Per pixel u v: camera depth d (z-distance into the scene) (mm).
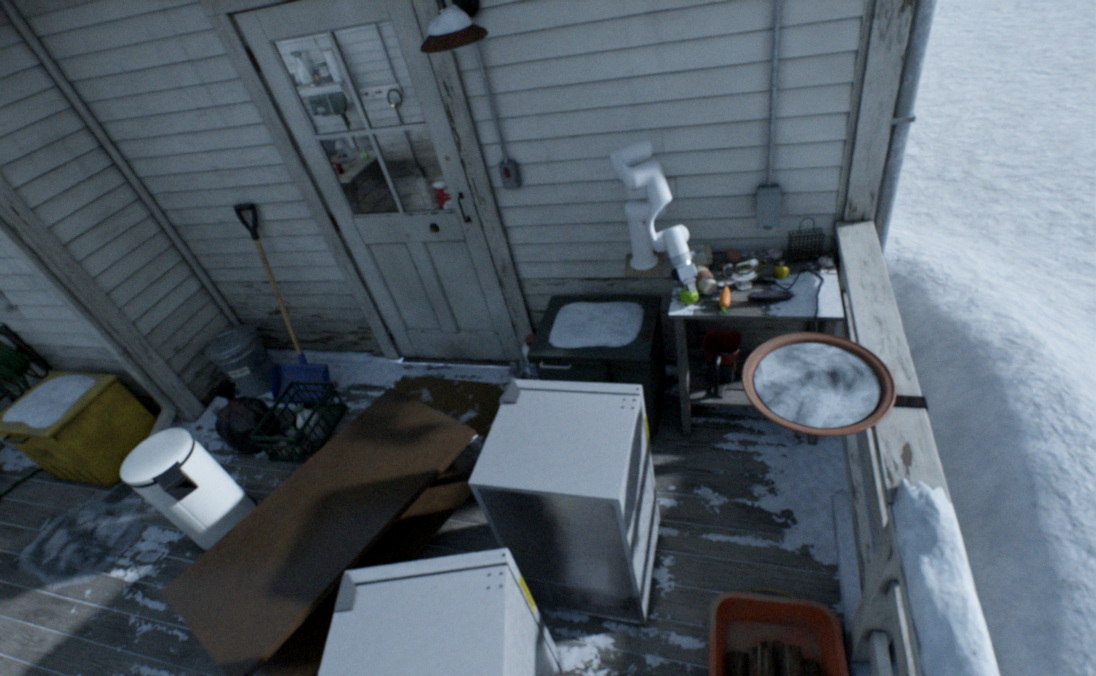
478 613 1425
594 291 2912
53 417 3048
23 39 2714
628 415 1825
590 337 2544
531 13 2103
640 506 1946
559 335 2591
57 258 2853
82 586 2795
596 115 2300
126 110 2900
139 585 2733
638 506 1906
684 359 2446
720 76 2083
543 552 1935
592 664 2077
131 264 3222
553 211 2658
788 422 1522
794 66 1999
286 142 2748
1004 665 1472
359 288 3316
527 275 2955
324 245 3186
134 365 3260
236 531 2301
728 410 2848
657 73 2127
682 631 2103
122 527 3034
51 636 2612
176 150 2993
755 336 2843
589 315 2655
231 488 2768
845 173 2193
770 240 2476
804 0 1862
